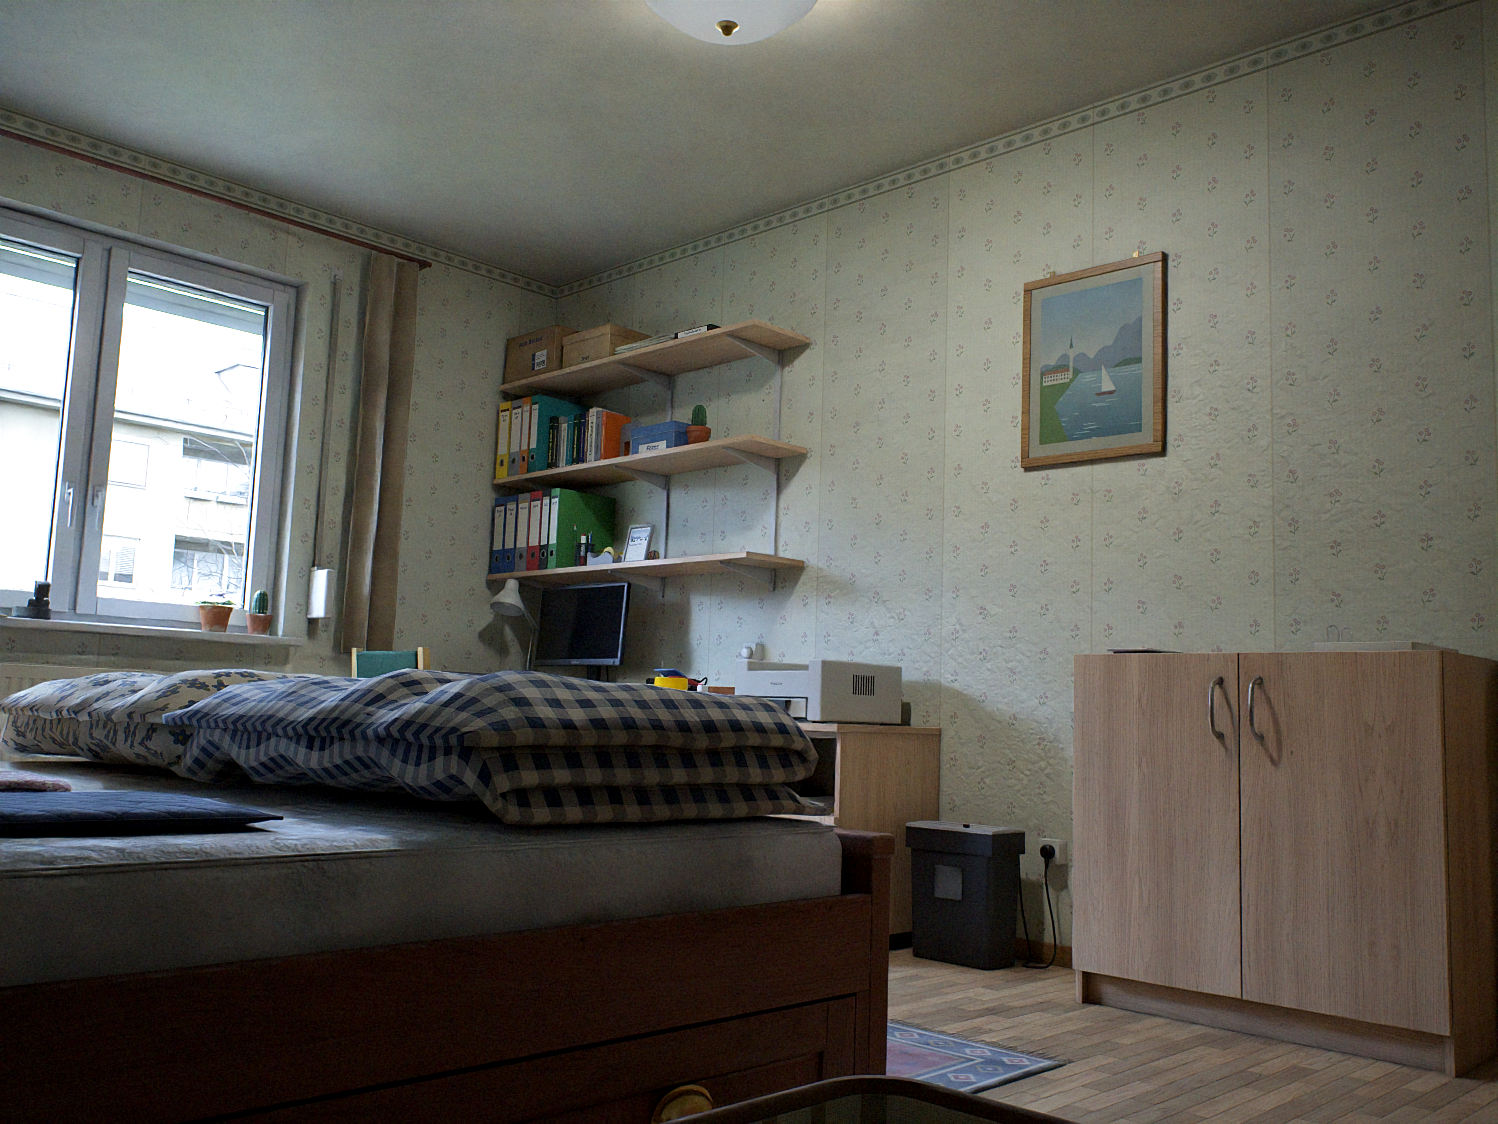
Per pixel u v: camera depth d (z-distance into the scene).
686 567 4.703
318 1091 1.278
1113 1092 2.429
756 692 4.014
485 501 5.448
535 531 5.189
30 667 4.061
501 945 1.439
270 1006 1.249
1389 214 3.296
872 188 4.537
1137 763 3.155
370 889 1.361
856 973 1.863
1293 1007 2.838
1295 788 2.886
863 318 4.499
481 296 5.495
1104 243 3.865
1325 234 3.405
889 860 1.931
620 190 4.726
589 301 5.611
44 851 1.190
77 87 4.072
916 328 4.330
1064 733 3.778
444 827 1.563
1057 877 3.742
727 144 4.315
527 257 5.458
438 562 5.269
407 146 4.417
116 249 4.509
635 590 5.187
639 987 1.576
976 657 4.020
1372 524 3.242
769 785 1.862
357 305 5.077
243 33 3.707
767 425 4.769
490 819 1.686
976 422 4.117
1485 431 3.085
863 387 4.464
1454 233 3.183
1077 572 3.806
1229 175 3.611
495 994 1.430
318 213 4.982
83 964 1.159
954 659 4.076
